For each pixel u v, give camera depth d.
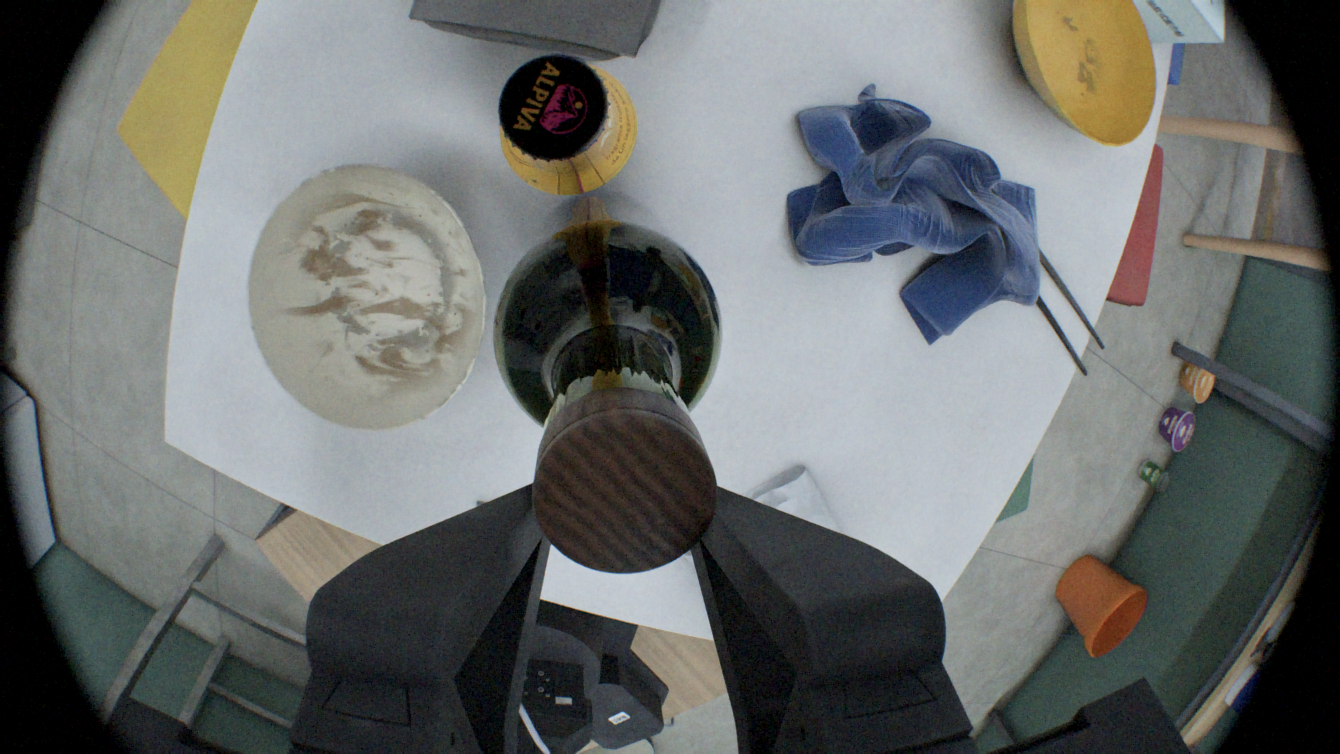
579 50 0.278
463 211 0.353
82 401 1.020
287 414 0.378
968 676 1.661
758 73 0.347
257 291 0.295
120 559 1.176
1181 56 0.639
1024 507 0.860
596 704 0.582
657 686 0.640
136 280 0.967
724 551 0.106
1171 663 1.182
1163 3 0.283
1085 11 0.325
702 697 0.668
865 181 0.334
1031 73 0.314
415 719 0.059
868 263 0.394
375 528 0.414
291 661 1.337
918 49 0.349
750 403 0.416
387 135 0.331
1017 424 0.454
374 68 0.315
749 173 0.367
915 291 0.392
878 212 0.341
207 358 0.356
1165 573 1.368
